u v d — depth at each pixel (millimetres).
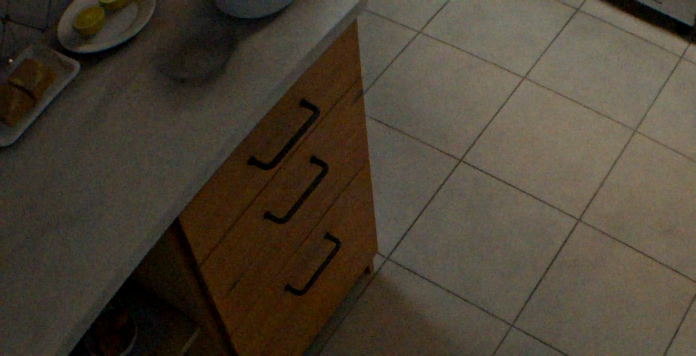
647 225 2179
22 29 1235
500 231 2161
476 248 2141
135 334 1454
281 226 1516
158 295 1518
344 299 2079
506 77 2366
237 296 1496
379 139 2269
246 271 1481
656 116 2324
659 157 2267
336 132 1519
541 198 2203
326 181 1586
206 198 1248
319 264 1749
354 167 1664
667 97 2355
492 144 2269
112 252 1109
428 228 2161
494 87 2349
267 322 1661
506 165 2242
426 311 2070
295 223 1559
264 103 1218
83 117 1204
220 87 1223
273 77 1231
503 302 2083
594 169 2244
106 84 1230
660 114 2328
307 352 2022
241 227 1388
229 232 1361
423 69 2372
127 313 1454
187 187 1153
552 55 2405
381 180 2217
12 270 1097
